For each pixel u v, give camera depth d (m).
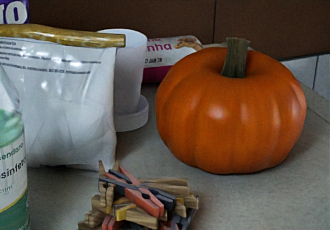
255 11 1.166
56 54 0.681
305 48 1.248
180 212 0.611
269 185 0.717
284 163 0.758
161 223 0.610
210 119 0.675
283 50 1.229
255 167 0.709
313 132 0.824
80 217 0.658
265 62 0.738
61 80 0.678
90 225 0.617
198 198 0.647
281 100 0.689
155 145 0.786
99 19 1.053
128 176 0.633
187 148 0.711
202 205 0.681
